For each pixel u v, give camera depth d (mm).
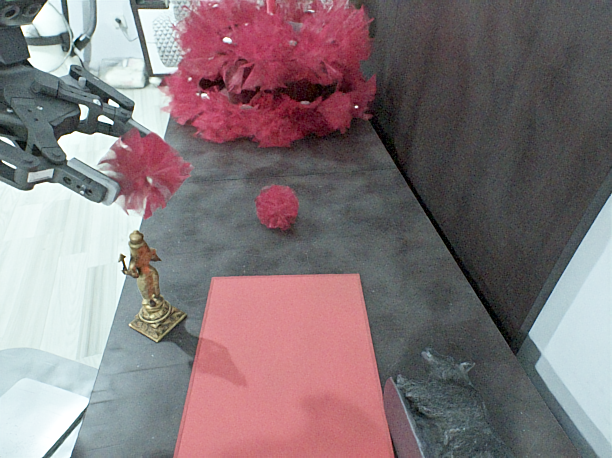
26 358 860
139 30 2585
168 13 1222
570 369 510
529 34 498
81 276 1449
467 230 662
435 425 371
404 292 548
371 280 564
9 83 326
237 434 401
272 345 478
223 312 515
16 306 1347
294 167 799
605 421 474
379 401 428
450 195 710
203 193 724
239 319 506
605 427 476
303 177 771
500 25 550
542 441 405
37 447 722
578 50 432
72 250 1552
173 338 488
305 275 566
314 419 412
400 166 932
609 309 447
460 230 684
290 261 591
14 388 802
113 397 432
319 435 401
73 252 1543
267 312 515
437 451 353
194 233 638
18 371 839
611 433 471
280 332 492
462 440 346
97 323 1294
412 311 523
